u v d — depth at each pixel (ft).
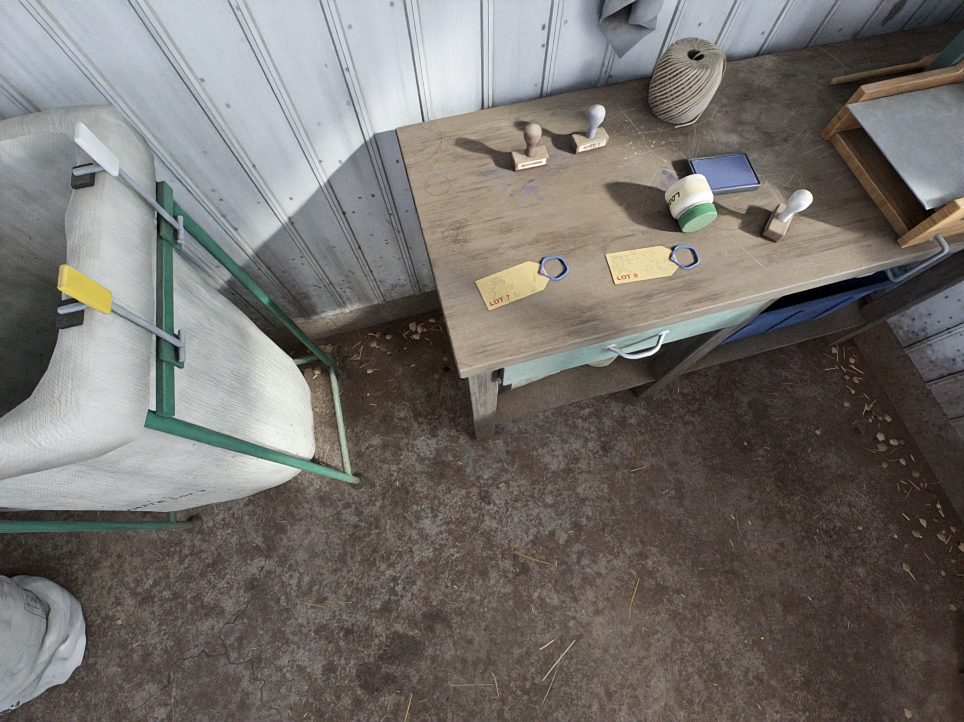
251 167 2.682
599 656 3.849
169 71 2.080
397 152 2.891
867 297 4.611
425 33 2.241
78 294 1.304
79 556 4.181
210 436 2.002
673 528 4.217
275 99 2.350
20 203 2.010
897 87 2.232
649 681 3.776
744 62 2.750
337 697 3.761
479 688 3.775
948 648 3.817
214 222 3.019
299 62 2.208
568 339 2.084
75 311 1.414
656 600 3.999
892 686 3.726
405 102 2.572
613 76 2.778
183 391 2.147
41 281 2.496
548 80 2.669
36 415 1.312
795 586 4.021
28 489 2.056
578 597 4.017
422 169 2.462
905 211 2.257
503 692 3.762
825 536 4.169
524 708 3.719
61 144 1.817
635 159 2.471
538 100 2.644
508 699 3.744
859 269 2.210
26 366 2.836
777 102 2.623
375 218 3.416
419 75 2.426
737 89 2.664
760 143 2.507
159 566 4.145
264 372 2.960
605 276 2.203
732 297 2.153
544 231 2.304
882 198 2.301
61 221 2.146
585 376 4.161
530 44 2.442
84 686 3.797
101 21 1.827
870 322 4.283
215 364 2.443
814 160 2.459
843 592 3.995
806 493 4.312
